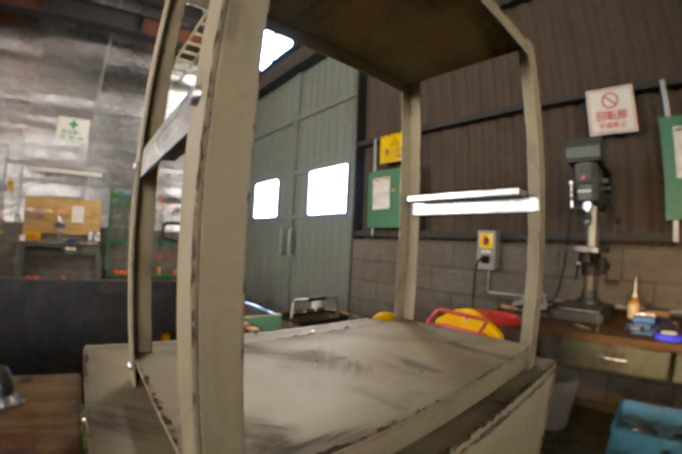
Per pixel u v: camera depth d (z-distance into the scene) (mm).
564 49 2006
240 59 150
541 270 415
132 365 308
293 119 4986
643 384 1458
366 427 224
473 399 305
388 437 224
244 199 153
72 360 1295
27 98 4665
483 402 319
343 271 3962
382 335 483
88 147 5453
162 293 1566
